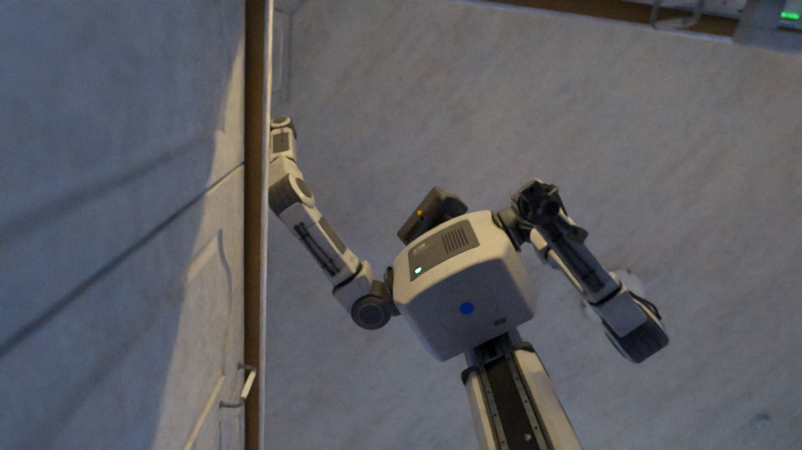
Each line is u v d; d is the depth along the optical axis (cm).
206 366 63.7
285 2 182.9
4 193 25.3
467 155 238.1
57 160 29.4
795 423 306.7
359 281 106.8
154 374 47.2
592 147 236.7
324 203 247.3
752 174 242.3
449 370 287.8
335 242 106.7
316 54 219.8
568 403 298.3
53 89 28.3
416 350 282.1
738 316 274.8
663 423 305.4
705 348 283.2
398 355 283.4
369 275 108.5
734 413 302.8
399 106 228.9
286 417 301.2
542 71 223.0
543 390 80.1
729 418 304.4
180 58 45.5
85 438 35.8
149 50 39.3
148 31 38.8
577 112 230.2
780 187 245.0
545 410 75.3
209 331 63.5
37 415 29.9
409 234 130.7
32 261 28.1
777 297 270.2
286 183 101.7
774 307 272.7
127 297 40.2
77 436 34.7
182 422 56.6
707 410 301.6
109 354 38.8
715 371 289.8
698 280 265.6
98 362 37.3
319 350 281.8
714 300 270.6
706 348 283.2
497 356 92.8
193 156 51.5
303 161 238.9
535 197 69.8
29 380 28.9
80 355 34.1
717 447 313.9
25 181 26.8
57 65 28.4
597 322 270.3
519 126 232.7
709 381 292.7
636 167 240.7
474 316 94.0
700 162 239.8
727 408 301.1
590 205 248.3
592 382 292.1
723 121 232.0
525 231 102.2
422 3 211.9
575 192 245.6
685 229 253.7
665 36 217.2
